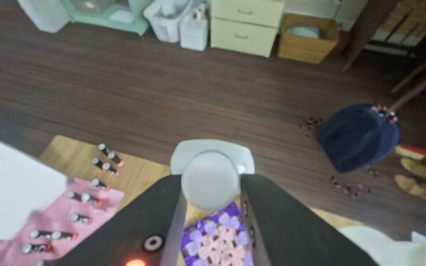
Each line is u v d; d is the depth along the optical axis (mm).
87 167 416
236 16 1567
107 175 407
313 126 1398
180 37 1931
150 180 403
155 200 92
